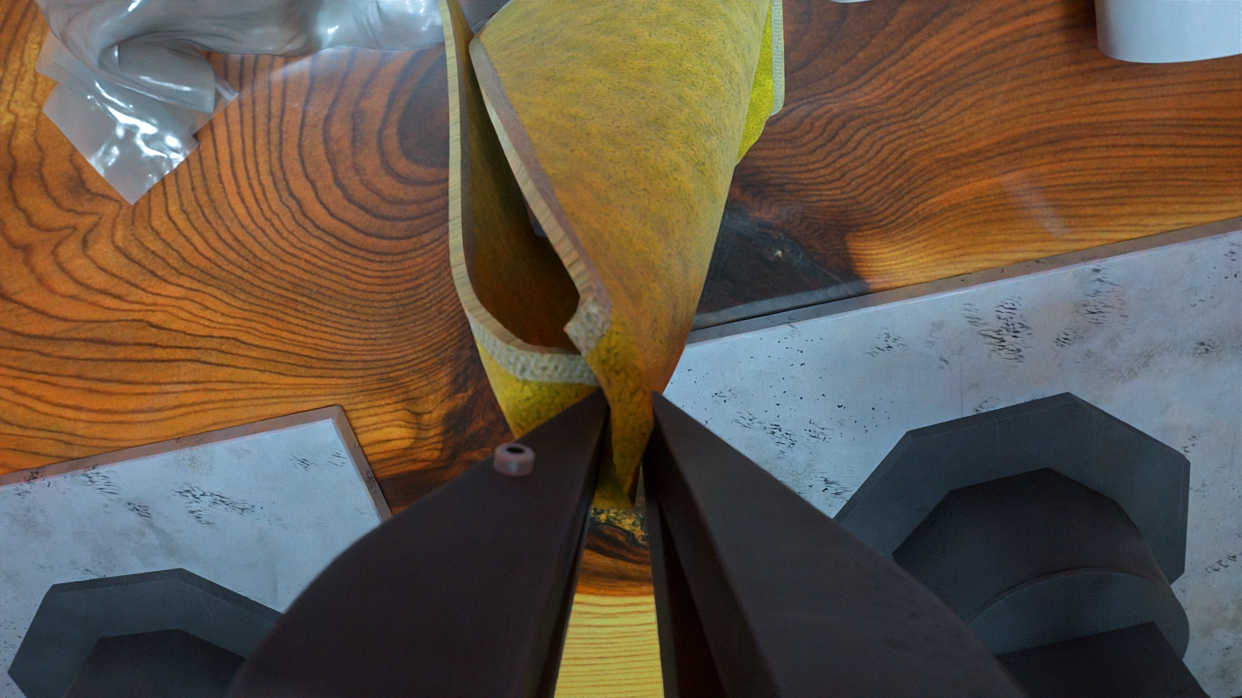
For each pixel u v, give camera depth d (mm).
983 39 367
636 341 116
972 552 423
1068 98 380
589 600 530
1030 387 436
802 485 466
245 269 419
